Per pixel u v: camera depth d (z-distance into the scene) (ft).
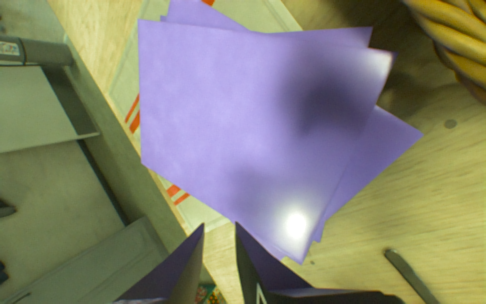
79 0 1.009
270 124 0.490
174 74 0.619
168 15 0.609
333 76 0.392
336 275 0.637
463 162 0.414
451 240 0.458
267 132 0.500
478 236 0.431
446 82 0.397
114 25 0.911
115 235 5.548
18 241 5.256
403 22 0.408
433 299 0.491
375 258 0.559
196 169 0.679
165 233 6.055
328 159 0.437
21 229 5.398
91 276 4.808
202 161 0.653
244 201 0.600
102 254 5.153
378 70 0.352
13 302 3.808
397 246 0.521
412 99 0.431
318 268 0.666
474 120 0.391
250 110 0.509
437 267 0.486
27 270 5.113
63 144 7.079
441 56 0.323
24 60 5.569
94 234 6.390
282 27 0.531
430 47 0.397
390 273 0.548
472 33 0.202
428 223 0.473
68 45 6.260
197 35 0.536
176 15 0.593
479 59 0.203
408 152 0.458
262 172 0.539
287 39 0.419
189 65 0.578
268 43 0.442
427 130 0.431
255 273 0.237
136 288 0.203
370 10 0.430
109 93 1.080
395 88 0.442
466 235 0.442
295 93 0.439
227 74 0.518
